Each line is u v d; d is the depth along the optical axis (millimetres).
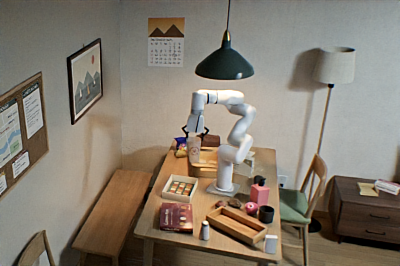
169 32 3572
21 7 2131
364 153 3372
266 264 2346
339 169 3492
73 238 3162
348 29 3082
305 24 3173
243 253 2314
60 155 2779
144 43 3693
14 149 2184
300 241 3435
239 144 2734
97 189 3588
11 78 2109
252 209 2597
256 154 3338
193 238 2459
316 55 3227
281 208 3103
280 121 3519
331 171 3523
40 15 2328
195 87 3676
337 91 3270
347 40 3112
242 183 2964
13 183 2212
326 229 3549
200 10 3413
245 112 2745
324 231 3528
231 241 2411
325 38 3160
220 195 2846
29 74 2277
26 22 2192
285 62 3328
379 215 3121
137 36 3692
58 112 2681
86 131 3194
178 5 3462
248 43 3375
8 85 2089
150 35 3643
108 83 3581
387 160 3328
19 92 2176
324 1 3070
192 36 3517
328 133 3414
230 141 2788
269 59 3363
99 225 3118
